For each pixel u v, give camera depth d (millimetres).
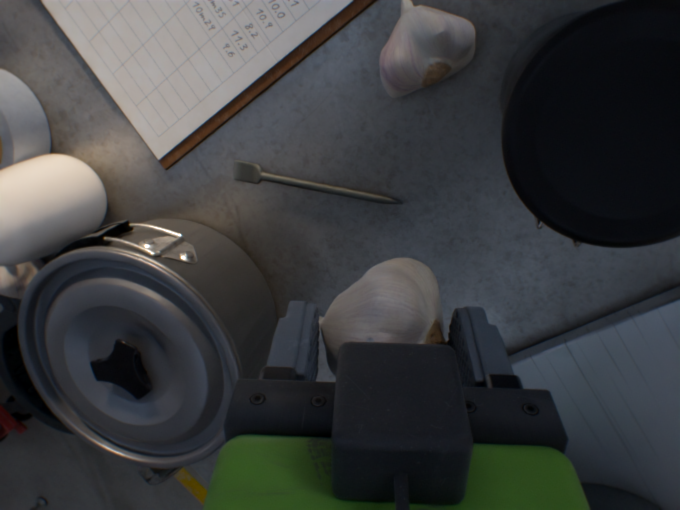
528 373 466
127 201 527
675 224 251
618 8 228
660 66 232
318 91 446
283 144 469
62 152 526
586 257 440
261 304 488
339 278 500
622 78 237
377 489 131
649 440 460
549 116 249
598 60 237
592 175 254
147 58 467
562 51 238
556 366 458
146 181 515
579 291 451
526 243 448
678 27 225
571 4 382
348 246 487
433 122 432
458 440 124
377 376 141
